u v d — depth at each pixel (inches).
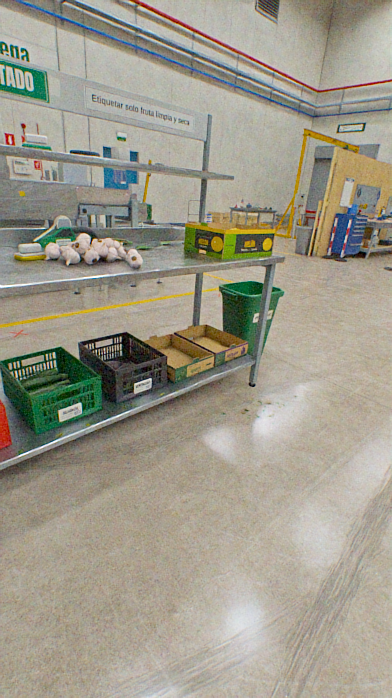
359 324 143.61
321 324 140.01
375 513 55.44
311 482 60.56
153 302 150.67
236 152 501.35
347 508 55.94
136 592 41.97
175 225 472.66
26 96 55.40
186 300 157.15
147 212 172.02
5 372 59.77
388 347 122.20
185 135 77.56
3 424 50.28
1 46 286.32
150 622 39.17
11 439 53.66
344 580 45.17
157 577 43.78
